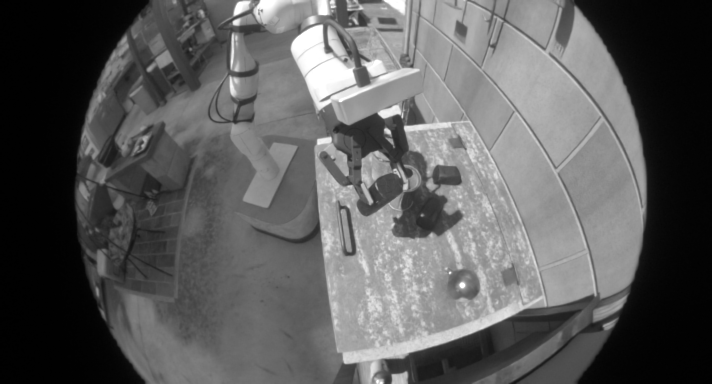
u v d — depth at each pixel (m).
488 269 0.443
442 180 0.541
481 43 0.497
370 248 0.486
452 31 0.618
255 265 1.056
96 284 0.705
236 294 0.977
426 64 0.929
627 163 0.150
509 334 0.548
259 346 0.848
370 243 0.491
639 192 0.114
